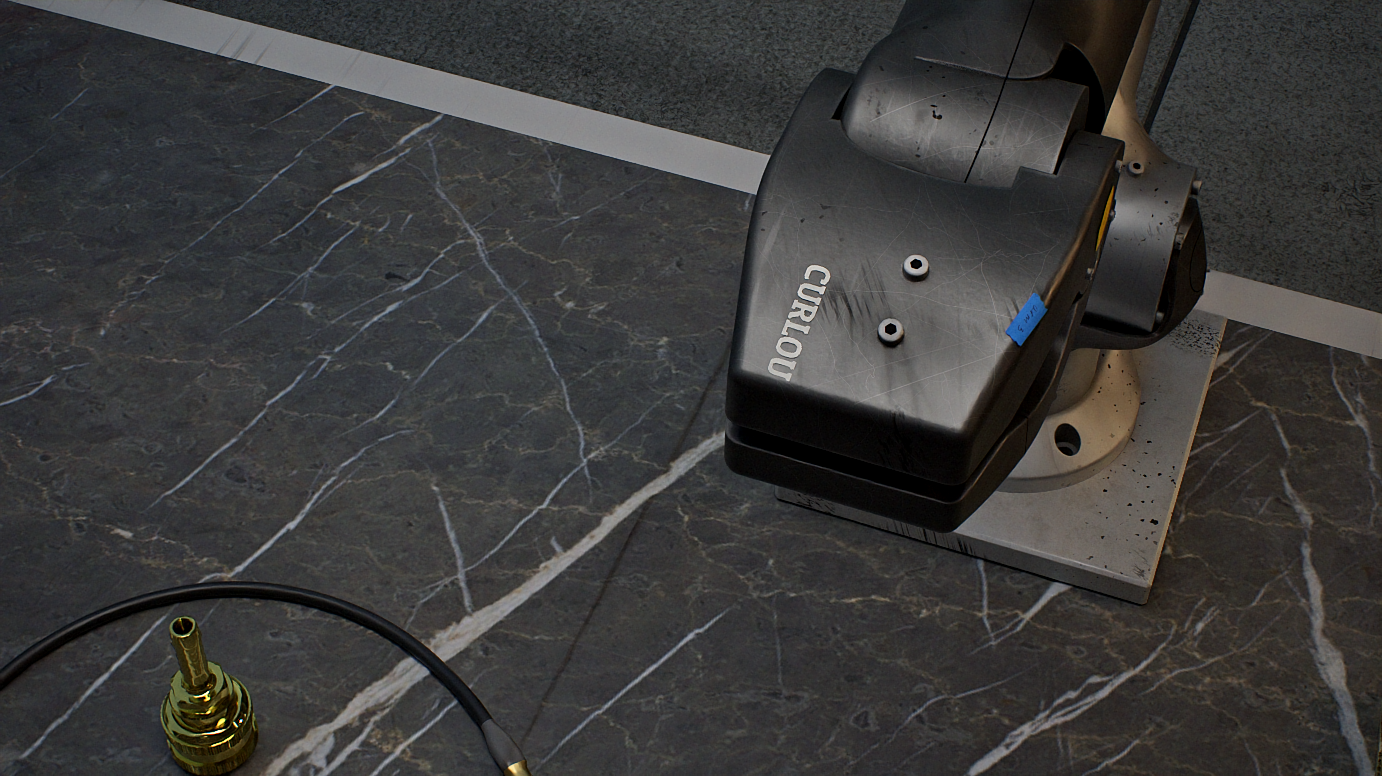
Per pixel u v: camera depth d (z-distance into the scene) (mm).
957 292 539
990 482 561
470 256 1010
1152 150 840
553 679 861
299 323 982
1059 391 893
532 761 837
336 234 1018
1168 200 823
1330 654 871
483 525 910
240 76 1089
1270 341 980
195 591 880
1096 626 879
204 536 905
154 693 855
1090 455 903
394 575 893
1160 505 901
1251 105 2418
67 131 1062
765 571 896
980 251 545
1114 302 835
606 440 940
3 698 853
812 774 834
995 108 574
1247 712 853
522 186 1040
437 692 856
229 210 1028
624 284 999
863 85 581
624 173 1046
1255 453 938
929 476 536
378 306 989
